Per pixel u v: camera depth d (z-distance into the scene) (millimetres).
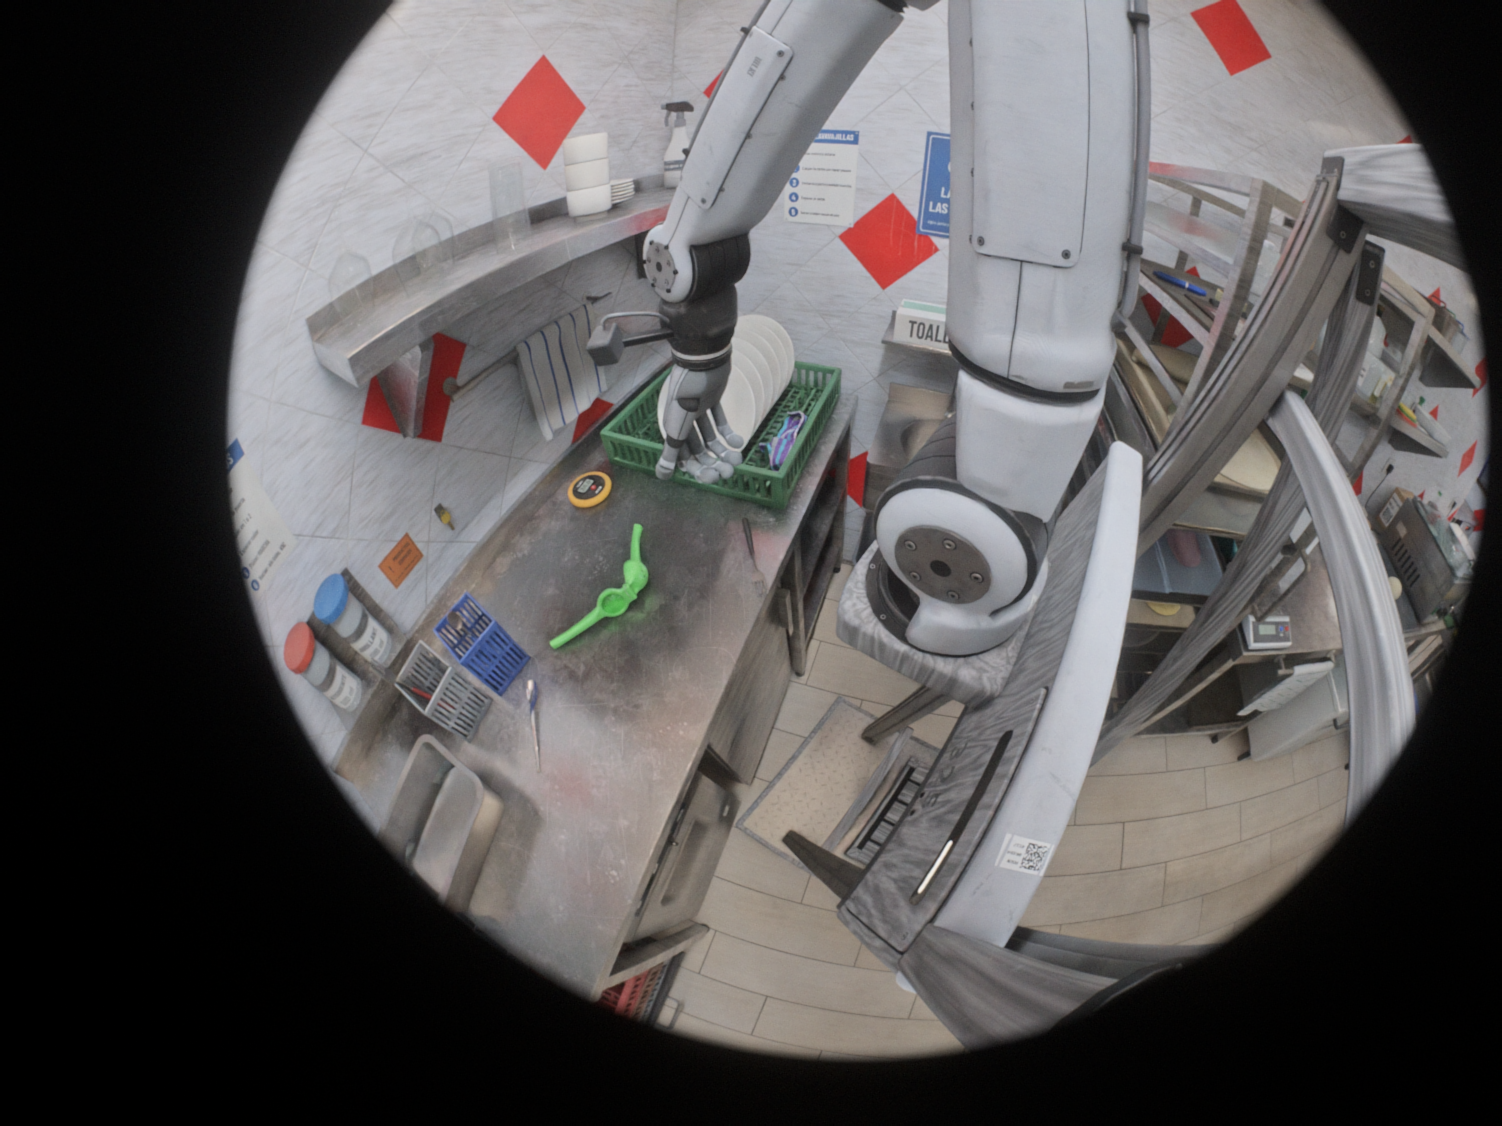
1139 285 1012
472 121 453
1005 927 100
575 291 908
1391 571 739
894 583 381
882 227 1114
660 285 332
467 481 678
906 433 1303
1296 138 589
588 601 724
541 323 824
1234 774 961
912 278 1178
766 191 279
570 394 891
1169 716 1110
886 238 1130
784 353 1183
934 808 226
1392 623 76
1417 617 536
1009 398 215
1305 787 741
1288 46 426
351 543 382
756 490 987
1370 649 78
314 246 236
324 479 328
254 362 163
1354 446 977
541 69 539
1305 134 565
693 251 308
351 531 384
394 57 212
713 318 364
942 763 284
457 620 511
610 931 247
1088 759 173
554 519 872
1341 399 216
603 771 472
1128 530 311
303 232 204
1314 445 190
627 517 911
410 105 305
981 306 203
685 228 291
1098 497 374
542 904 241
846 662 1537
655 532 888
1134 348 981
